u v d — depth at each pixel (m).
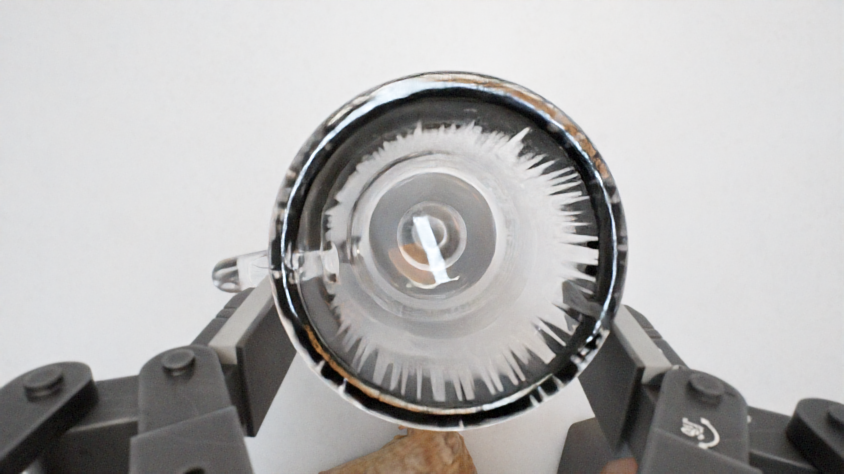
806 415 0.068
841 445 0.062
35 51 0.225
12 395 0.066
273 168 0.230
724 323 0.237
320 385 0.236
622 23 0.227
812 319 0.237
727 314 0.236
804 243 0.235
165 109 0.227
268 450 0.238
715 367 0.238
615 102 0.229
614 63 0.228
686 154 0.231
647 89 0.229
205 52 0.226
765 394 0.239
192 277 0.232
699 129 0.231
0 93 0.226
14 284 0.232
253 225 0.231
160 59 0.226
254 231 0.231
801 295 0.236
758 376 0.239
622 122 0.230
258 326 0.089
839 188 0.233
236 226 0.231
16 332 0.233
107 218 0.230
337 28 0.226
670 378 0.075
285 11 0.225
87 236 0.231
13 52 0.225
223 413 0.058
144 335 0.234
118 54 0.225
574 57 0.228
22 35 0.224
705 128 0.231
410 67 0.227
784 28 0.228
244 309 0.094
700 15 0.227
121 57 0.226
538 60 0.228
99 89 0.226
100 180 0.229
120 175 0.229
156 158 0.229
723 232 0.234
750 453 0.068
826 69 0.229
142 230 0.231
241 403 0.086
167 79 0.226
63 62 0.225
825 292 0.236
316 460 0.239
